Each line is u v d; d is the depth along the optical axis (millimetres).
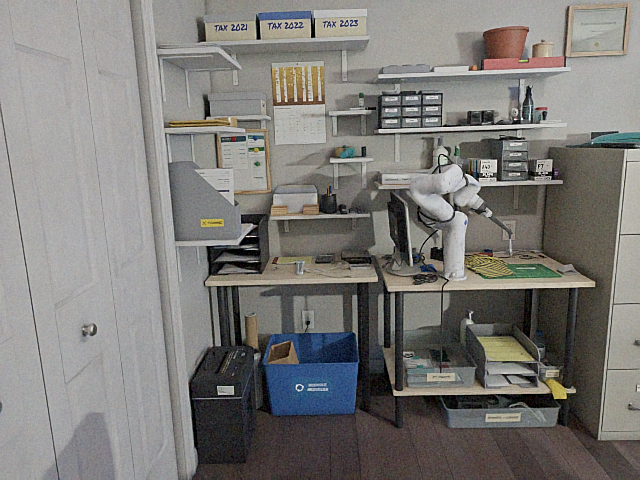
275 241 2754
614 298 2067
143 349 1658
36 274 1069
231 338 2879
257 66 2565
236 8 2510
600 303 2145
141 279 1652
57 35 1180
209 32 2313
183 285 2018
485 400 2394
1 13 980
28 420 1030
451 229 2176
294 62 2553
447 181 1938
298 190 2679
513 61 2299
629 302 2069
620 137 2200
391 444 2218
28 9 1069
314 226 2732
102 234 1380
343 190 2688
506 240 2726
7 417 965
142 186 1682
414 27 2510
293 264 2582
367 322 2391
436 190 1956
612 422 2183
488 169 2401
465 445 2195
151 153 1725
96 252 1342
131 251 1584
